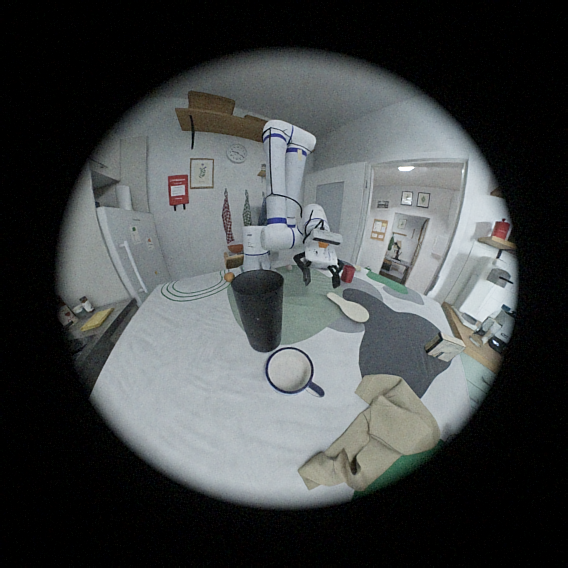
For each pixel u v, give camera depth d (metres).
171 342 0.206
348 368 0.201
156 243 0.580
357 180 0.750
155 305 0.313
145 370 0.110
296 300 0.458
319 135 0.825
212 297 0.430
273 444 0.073
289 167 0.400
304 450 0.064
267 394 0.155
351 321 0.347
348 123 0.524
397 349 0.217
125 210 0.227
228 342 0.257
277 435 0.087
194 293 0.439
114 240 0.191
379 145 0.462
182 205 0.689
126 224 0.254
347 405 0.126
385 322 0.325
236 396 0.142
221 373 0.179
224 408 0.115
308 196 1.255
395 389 0.112
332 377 0.187
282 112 0.509
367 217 0.931
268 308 0.174
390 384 0.131
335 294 0.480
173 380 0.126
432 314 0.314
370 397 0.128
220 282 0.555
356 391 0.147
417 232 2.470
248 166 0.837
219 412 0.106
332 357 0.234
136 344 0.149
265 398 0.147
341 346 0.261
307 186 1.205
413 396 0.089
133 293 0.318
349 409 0.118
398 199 1.526
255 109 0.447
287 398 0.150
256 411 0.122
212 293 0.457
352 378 0.177
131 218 0.284
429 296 0.510
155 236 0.561
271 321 0.192
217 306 0.384
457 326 0.198
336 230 1.150
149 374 0.109
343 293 0.517
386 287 0.589
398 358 0.191
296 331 0.315
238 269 0.733
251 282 0.245
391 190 1.573
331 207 1.095
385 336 0.269
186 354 0.193
